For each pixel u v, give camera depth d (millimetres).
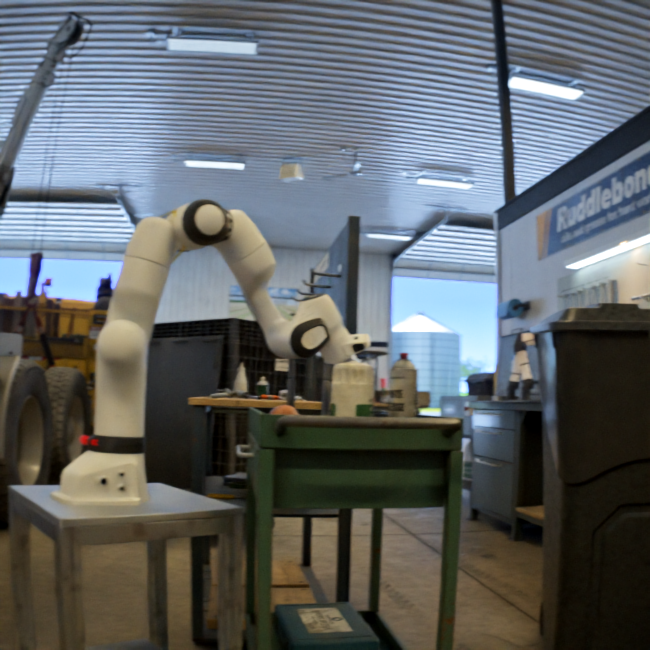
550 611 1940
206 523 1273
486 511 4345
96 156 12397
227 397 2186
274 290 20273
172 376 5841
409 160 12581
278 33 7885
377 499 1322
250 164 12992
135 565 3003
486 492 4366
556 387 1820
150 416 5915
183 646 2011
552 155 11689
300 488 1298
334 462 1315
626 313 1722
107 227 16936
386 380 19984
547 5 6829
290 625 1654
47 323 7760
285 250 20457
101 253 19115
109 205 14941
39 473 3883
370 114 10416
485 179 13368
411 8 7217
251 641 1644
